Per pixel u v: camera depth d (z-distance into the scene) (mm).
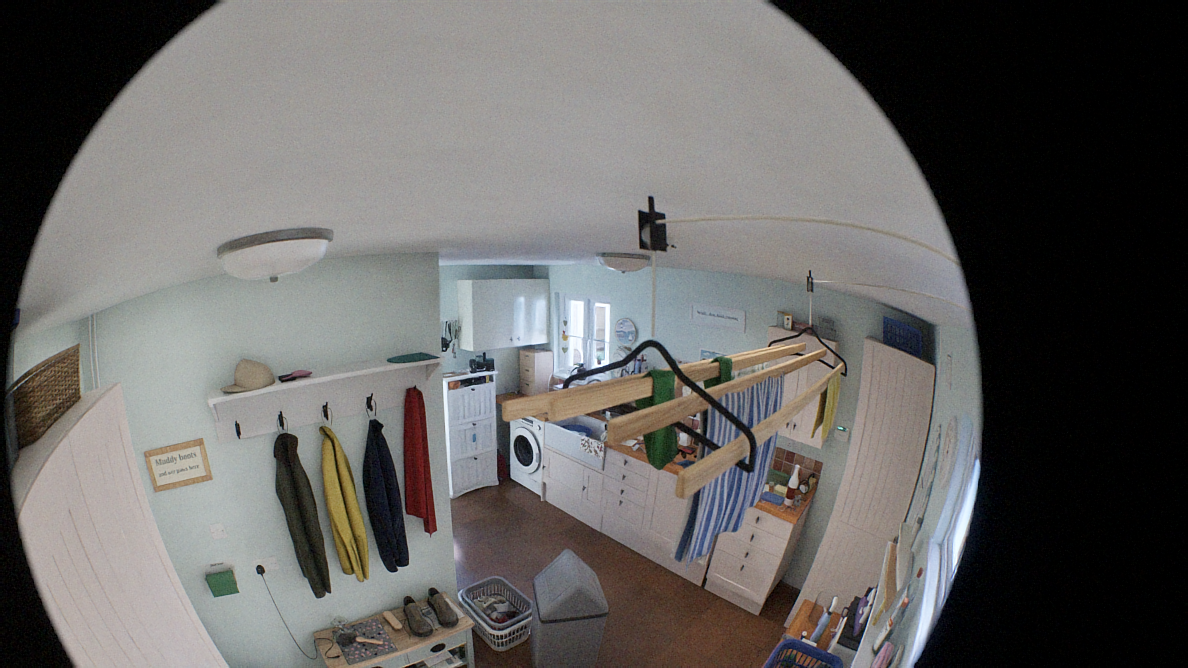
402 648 2035
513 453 4845
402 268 1949
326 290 1769
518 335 4671
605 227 1009
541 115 270
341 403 1924
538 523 4137
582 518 4114
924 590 406
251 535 1792
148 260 566
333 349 1859
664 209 652
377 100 219
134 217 272
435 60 169
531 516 4268
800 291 2376
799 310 2426
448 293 4405
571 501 4215
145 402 1351
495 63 178
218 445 1623
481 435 4677
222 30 59
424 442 2174
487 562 3553
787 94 120
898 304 1123
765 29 59
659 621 2682
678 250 1491
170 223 381
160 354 1361
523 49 158
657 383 731
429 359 1917
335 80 172
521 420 4681
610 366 703
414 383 2116
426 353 2083
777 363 2501
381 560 2257
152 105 86
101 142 69
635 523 3482
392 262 1912
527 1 103
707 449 681
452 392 4345
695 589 2957
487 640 2579
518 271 4821
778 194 364
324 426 1867
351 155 343
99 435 490
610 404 675
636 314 3833
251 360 1587
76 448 357
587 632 2106
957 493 436
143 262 561
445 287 4368
